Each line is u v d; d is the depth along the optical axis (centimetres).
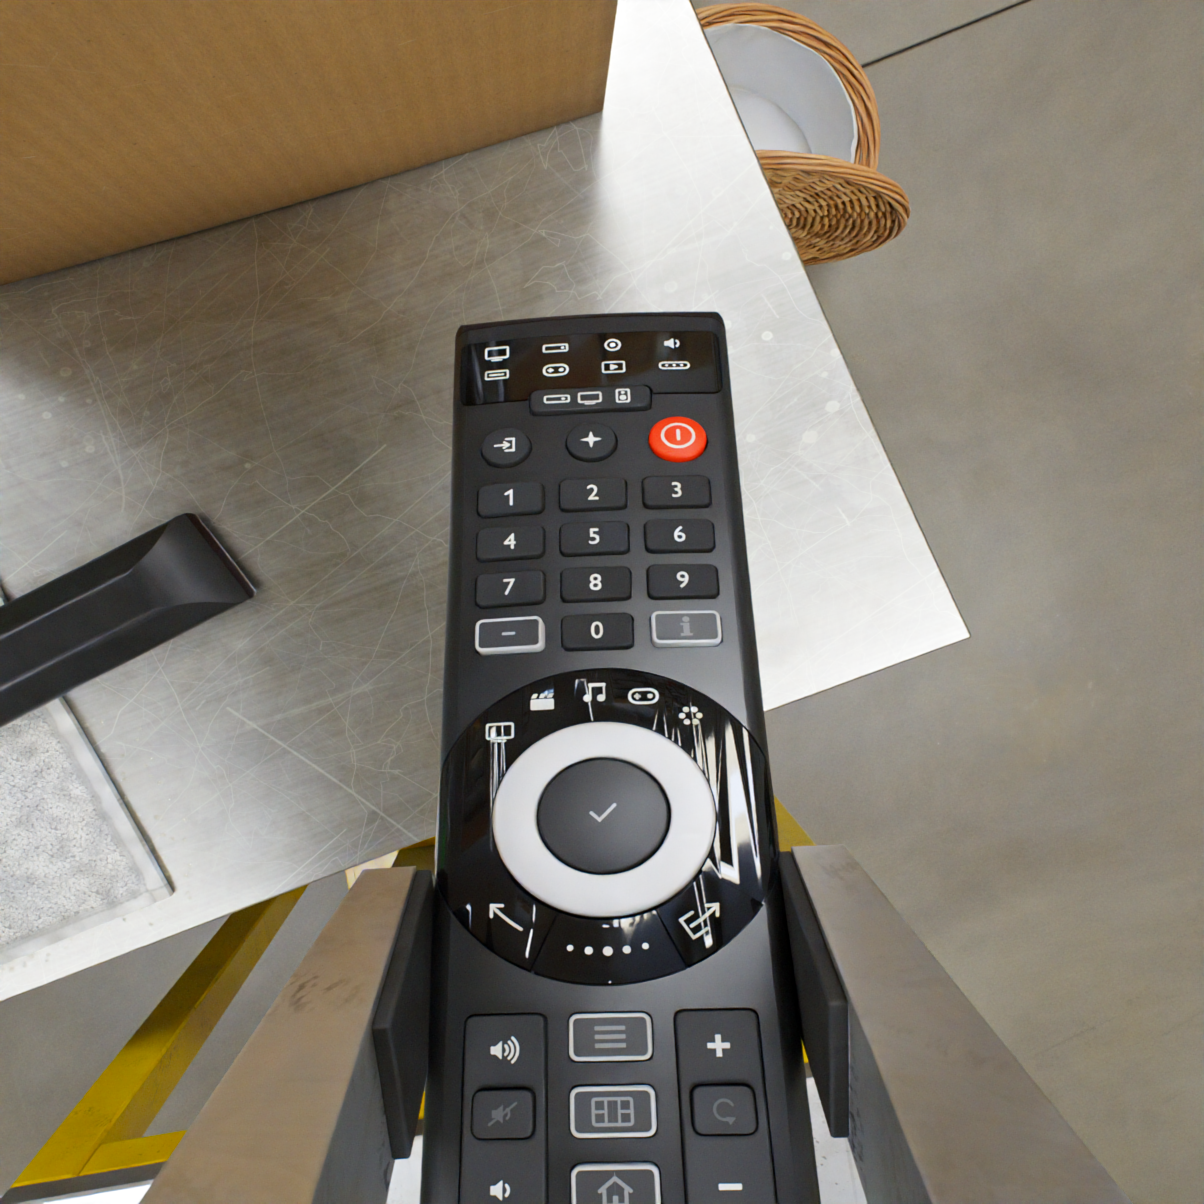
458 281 44.5
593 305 44.9
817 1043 12.6
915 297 135.8
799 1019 13.8
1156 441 139.0
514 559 16.5
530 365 18.1
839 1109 12.1
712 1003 13.5
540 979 13.7
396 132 39.6
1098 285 136.7
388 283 44.4
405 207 44.2
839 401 45.7
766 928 13.9
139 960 140.4
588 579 16.1
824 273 135.1
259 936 80.0
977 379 137.2
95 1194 48.8
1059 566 140.2
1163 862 144.9
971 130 134.1
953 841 143.4
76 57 29.1
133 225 41.2
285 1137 10.0
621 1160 12.8
